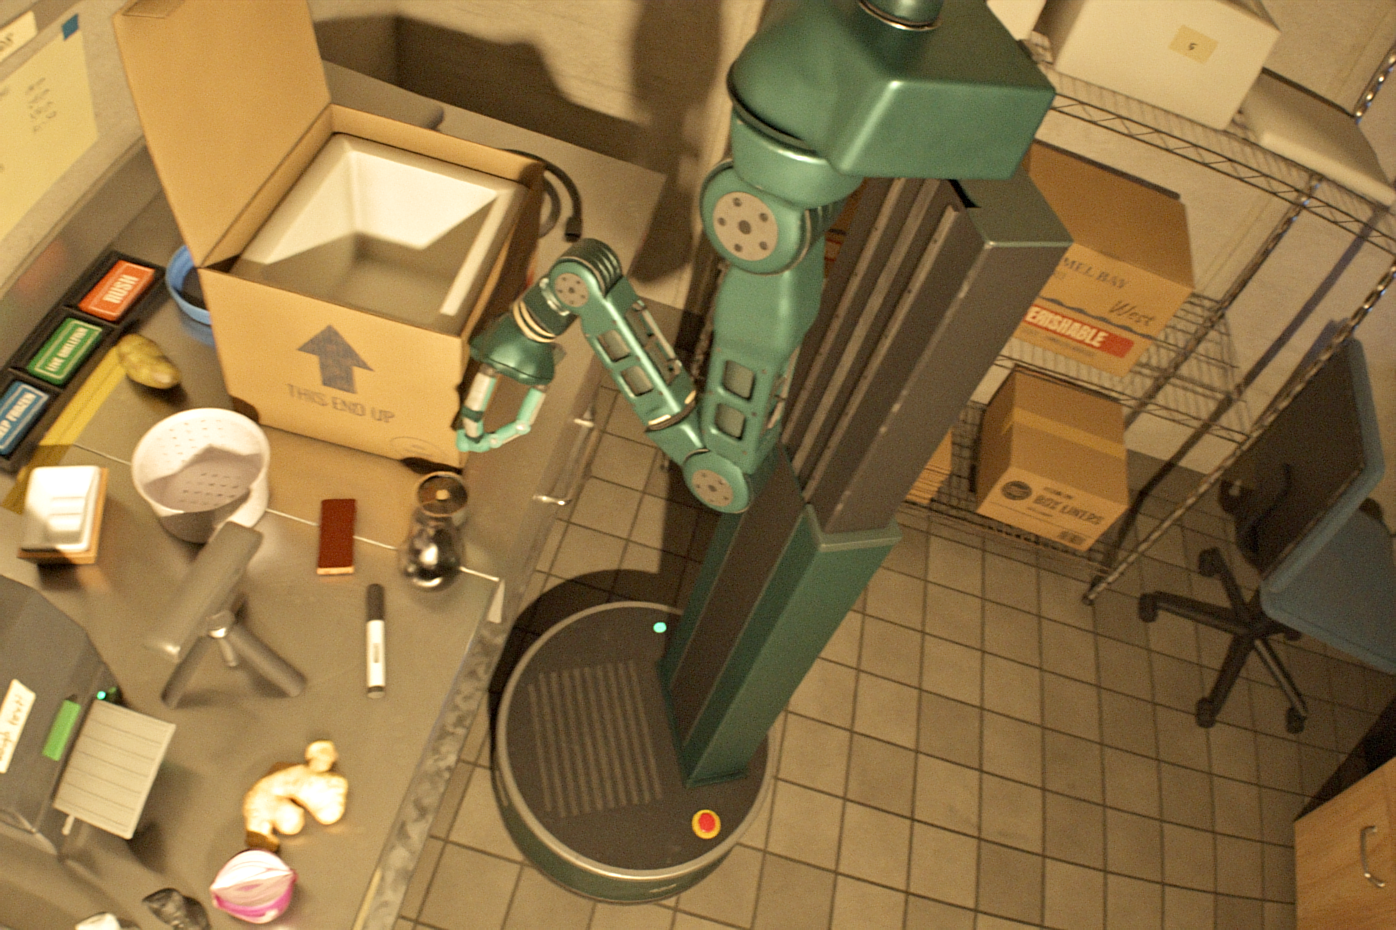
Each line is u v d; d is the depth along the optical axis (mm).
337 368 1109
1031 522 2355
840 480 1052
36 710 785
